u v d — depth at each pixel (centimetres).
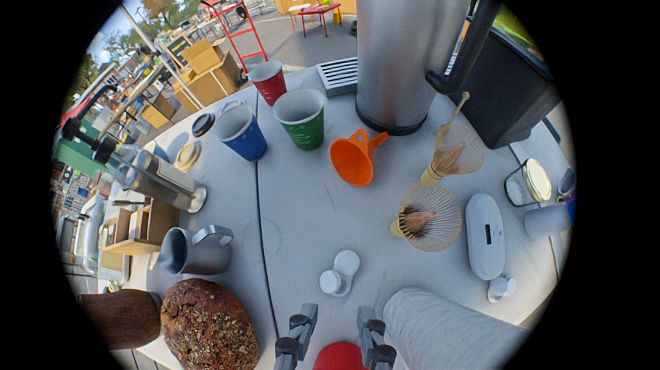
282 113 25.4
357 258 20.4
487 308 13.3
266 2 666.7
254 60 210.7
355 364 11.6
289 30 252.1
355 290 19.7
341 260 20.6
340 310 18.9
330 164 27.9
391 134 27.5
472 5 14.7
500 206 18.7
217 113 41.6
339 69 35.9
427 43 11.9
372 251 21.4
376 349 5.9
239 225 26.6
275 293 21.3
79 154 121.2
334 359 12.8
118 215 25.6
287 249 23.7
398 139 27.5
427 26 10.2
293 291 21.1
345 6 247.2
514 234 16.1
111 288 23.3
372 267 20.5
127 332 11.3
